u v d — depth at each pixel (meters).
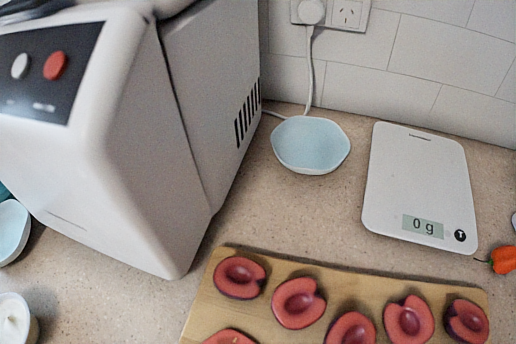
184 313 0.280
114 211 0.176
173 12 0.176
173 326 0.270
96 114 0.135
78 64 0.139
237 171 0.413
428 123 0.452
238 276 0.270
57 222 0.273
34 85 0.146
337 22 0.367
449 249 0.293
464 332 0.201
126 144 0.158
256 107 0.423
